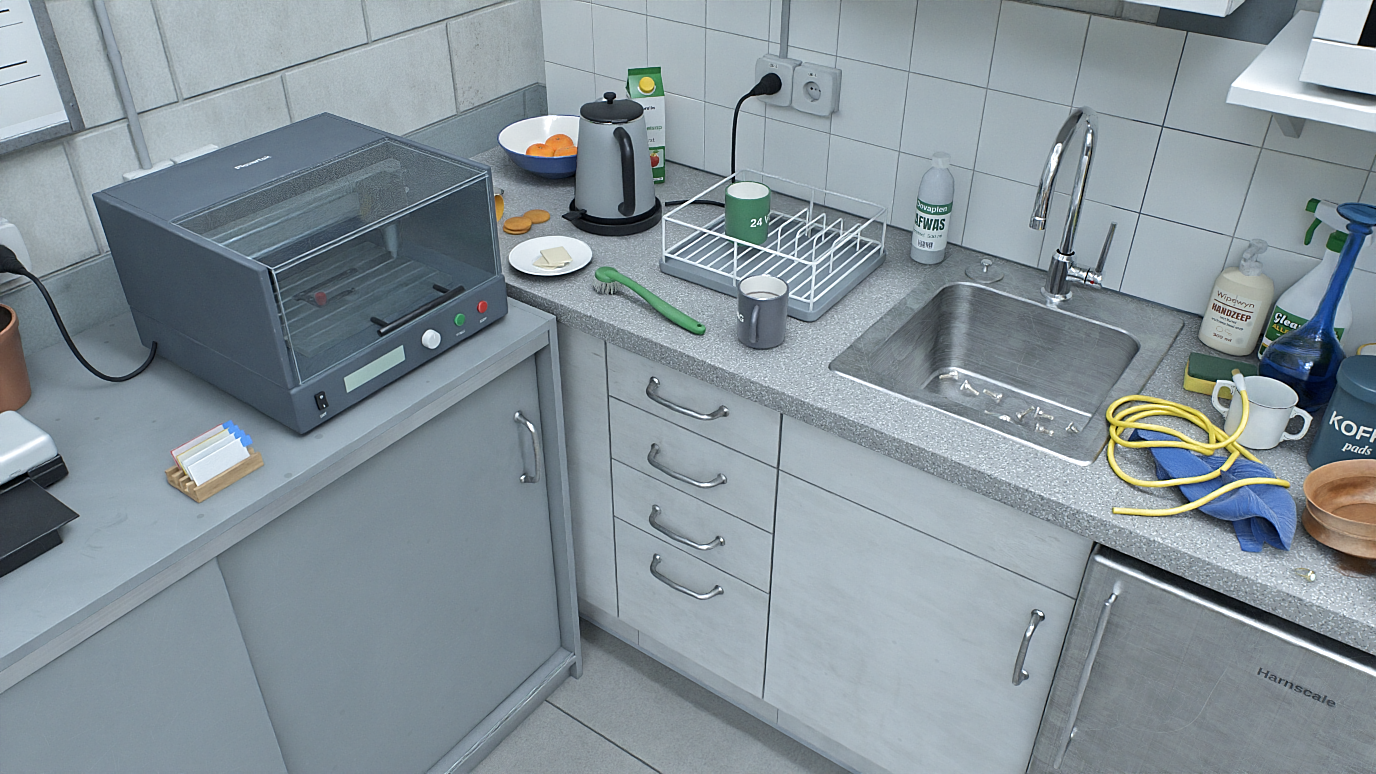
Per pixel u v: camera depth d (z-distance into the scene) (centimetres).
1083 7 169.9
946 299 190.6
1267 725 138.4
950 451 150.2
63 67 158.6
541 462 199.5
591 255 193.3
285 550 154.5
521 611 211.0
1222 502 135.9
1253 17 156.2
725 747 217.4
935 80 189.4
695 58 217.6
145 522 138.3
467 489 184.1
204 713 148.6
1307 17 147.0
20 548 130.1
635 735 219.6
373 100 211.3
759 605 195.4
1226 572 131.7
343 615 169.2
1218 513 136.1
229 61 183.8
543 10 235.6
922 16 185.4
